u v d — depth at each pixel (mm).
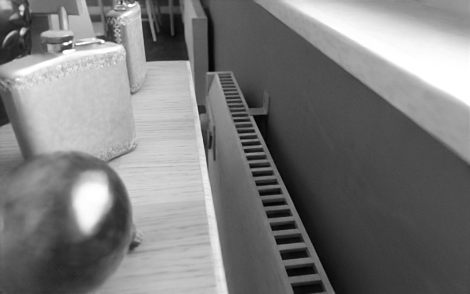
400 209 279
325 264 441
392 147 284
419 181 254
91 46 265
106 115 285
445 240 232
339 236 395
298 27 398
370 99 312
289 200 459
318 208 452
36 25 4077
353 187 355
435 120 193
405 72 218
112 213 164
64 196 154
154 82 472
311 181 471
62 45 240
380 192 306
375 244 320
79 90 259
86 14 1838
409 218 268
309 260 374
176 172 293
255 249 428
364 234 338
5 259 148
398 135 275
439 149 232
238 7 922
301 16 387
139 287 196
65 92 250
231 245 608
